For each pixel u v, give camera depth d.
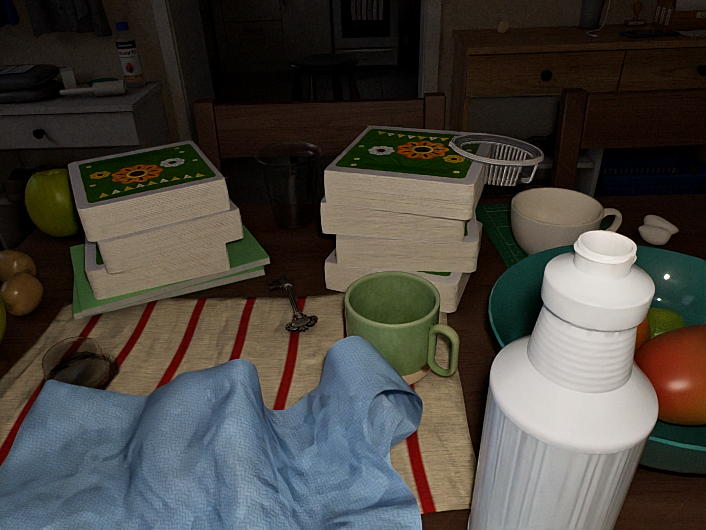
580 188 2.041
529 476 0.289
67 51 2.025
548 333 0.269
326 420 0.451
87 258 0.643
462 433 0.476
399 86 4.426
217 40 4.789
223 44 4.806
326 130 0.901
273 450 0.430
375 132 0.684
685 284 0.549
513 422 0.281
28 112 1.818
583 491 0.280
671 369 0.436
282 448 0.453
